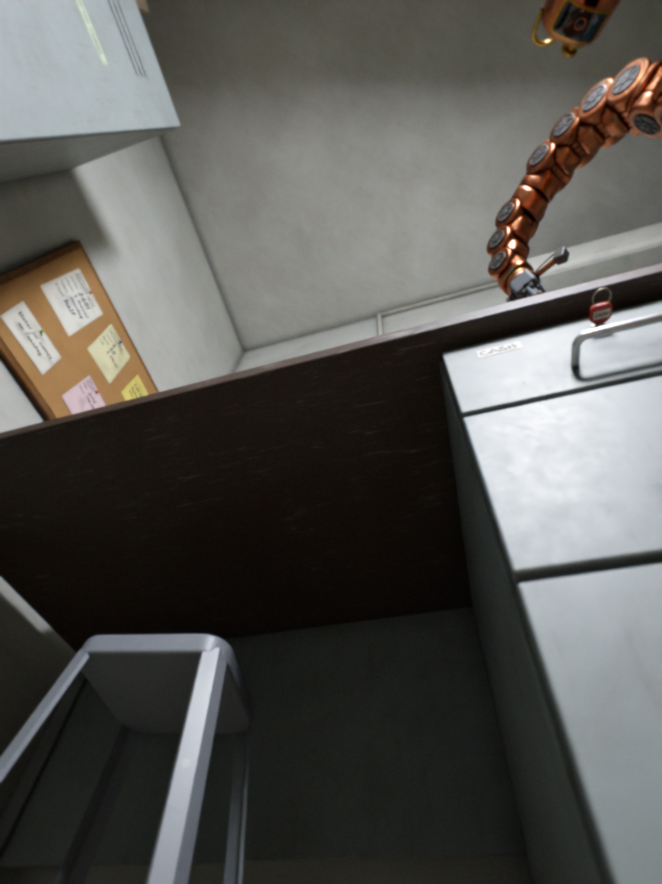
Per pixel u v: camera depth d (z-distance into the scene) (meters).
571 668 0.274
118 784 0.708
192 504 0.854
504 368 0.562
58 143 0.936
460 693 0.853
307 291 2.648
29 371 1.206
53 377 1.283
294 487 0.818
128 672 0.651
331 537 0.886
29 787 0.935
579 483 0.385
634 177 2.251
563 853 0.307
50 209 1.415
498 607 0.444
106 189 1.727
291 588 0.981
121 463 0.806
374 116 2.164
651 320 0.486
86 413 0.766
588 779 0.231
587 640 0.284
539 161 1.037
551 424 0.454
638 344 0.521
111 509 0.872
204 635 0.634
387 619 1.018
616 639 0.279
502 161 2.241
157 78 1.337
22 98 0.789
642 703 0.250
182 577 0.978
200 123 2.213
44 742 1.007
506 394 0.517
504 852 0.665
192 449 0.781
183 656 0.619
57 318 1.338
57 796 0.915
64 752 0.986
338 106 2.149
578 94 2.080
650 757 0.231
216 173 2.331
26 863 0.834
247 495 0.835
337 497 0.827
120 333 1.624
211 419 0.744
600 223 2.374
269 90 2.128
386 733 0.835
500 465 0.429
